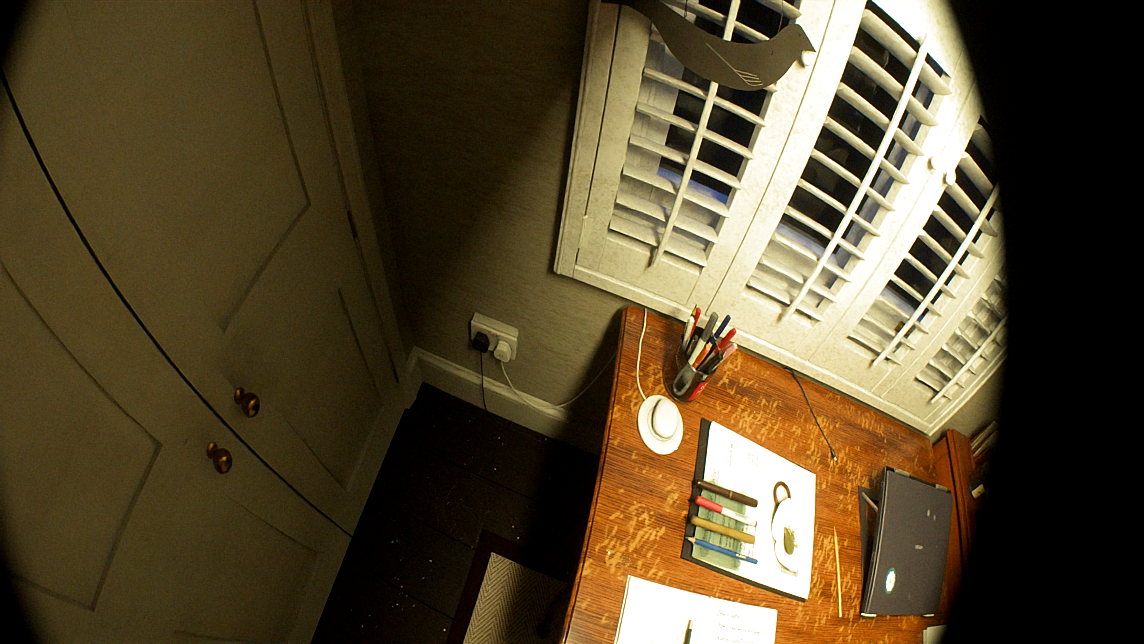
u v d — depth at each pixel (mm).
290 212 645
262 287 601
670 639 447
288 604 847
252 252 572
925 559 334
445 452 1364
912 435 550
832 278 580
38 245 196
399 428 1410
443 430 1409
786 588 447
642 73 485
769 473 561
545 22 533
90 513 289
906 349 475
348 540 1154
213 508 542
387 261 1051
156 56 301
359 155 798
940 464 482
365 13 625
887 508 404
